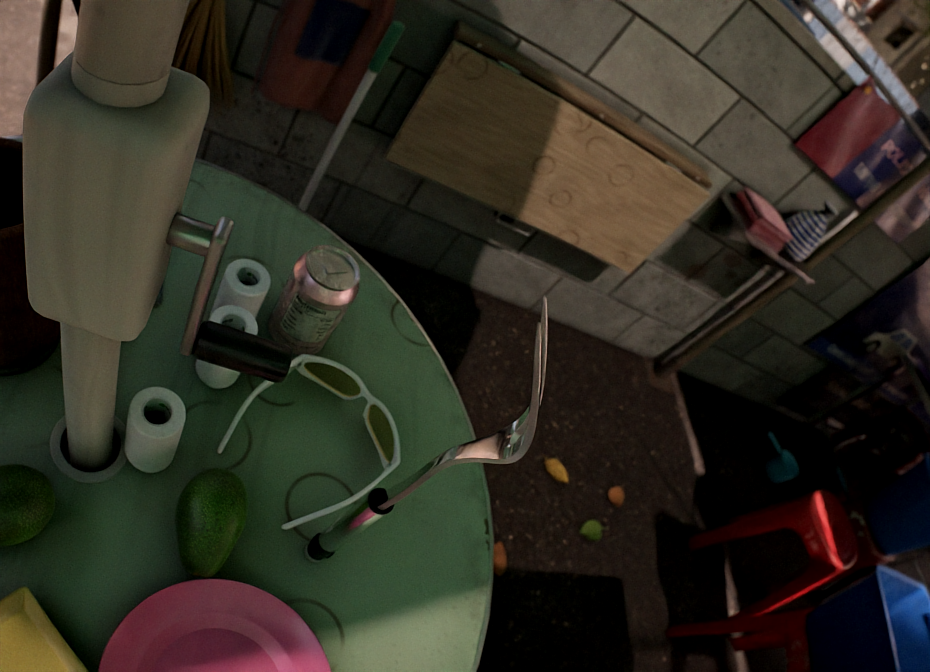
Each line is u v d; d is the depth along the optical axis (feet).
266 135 4.907
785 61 4.268
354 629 1.504
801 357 7.775
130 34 0.527
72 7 5.771
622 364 7.316
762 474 7.730
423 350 2.247
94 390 1.086
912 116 25.354
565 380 6.527
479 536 1.897
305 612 1.463
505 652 4.250
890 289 6.512
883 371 8.065
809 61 4.241
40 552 1.180
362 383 1.856
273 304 1.996
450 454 1.067
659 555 5.731
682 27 4.109
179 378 1.654
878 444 7.662
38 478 1.145
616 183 5.010
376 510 1.237
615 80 4.528
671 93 4.601
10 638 1.022
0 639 1.008
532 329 6.735
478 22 4.145
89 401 1.114
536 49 4.330
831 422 8.413
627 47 4.280
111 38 0.524
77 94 0.573
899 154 4.857
